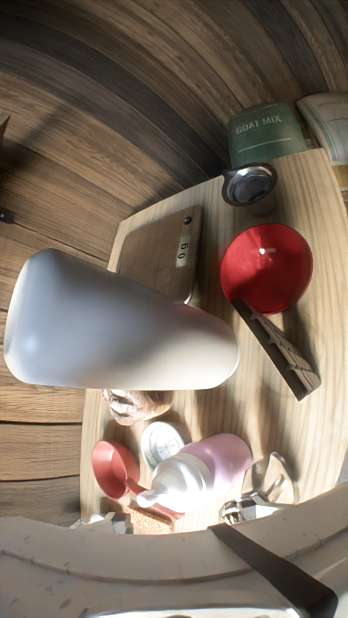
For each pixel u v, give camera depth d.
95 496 0.426
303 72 0.579
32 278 0.090
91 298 0.105
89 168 0.517
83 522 0.445
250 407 0.260
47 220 0.448
